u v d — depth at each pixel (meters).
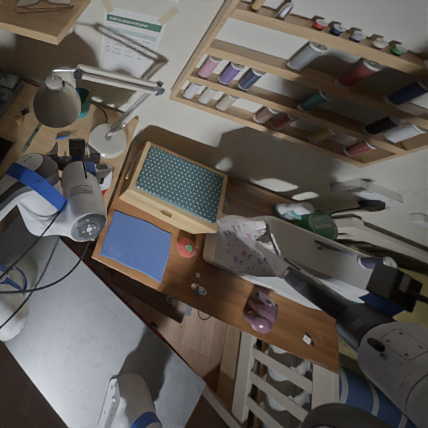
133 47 0.553
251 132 0.616
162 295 0.879
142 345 0.722
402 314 0.557
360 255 0.447
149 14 0.463
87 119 0.785
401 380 0.157
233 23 0.398
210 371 1.059
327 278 0.435
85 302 0.789
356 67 0.342
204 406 0.992
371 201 0.563
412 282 0.202
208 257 0.658
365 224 0.715
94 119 0.784
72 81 0.792
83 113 0.757
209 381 1.039
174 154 0.707
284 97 0.466
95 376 0.685
